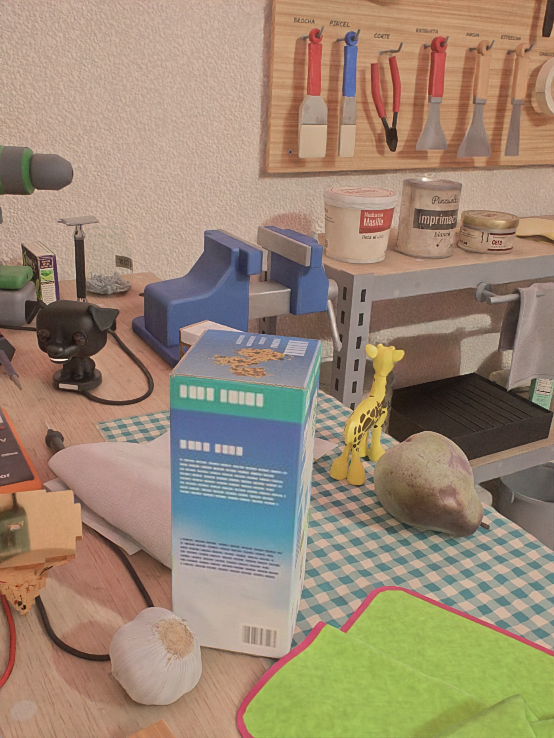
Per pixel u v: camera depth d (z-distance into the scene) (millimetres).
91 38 1054
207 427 368
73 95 1070
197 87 1158
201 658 421
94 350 721
